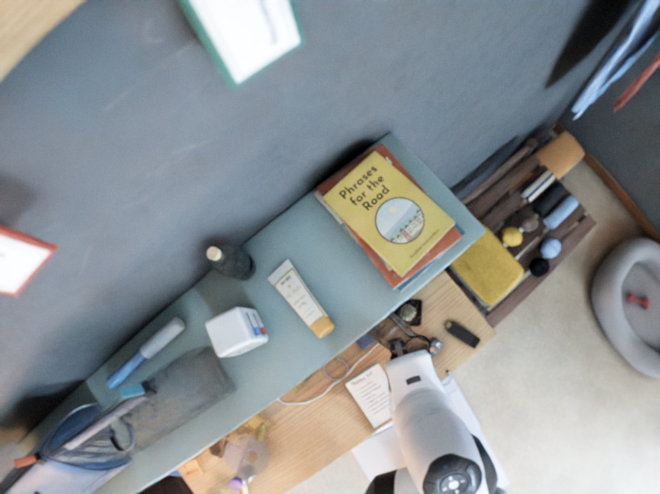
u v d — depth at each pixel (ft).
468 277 3.704
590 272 5.166
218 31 0.507
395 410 1.478
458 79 1.704
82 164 0.718
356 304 1.532
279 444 2.880
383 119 1.570
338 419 2.877
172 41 0.638
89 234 0.910
